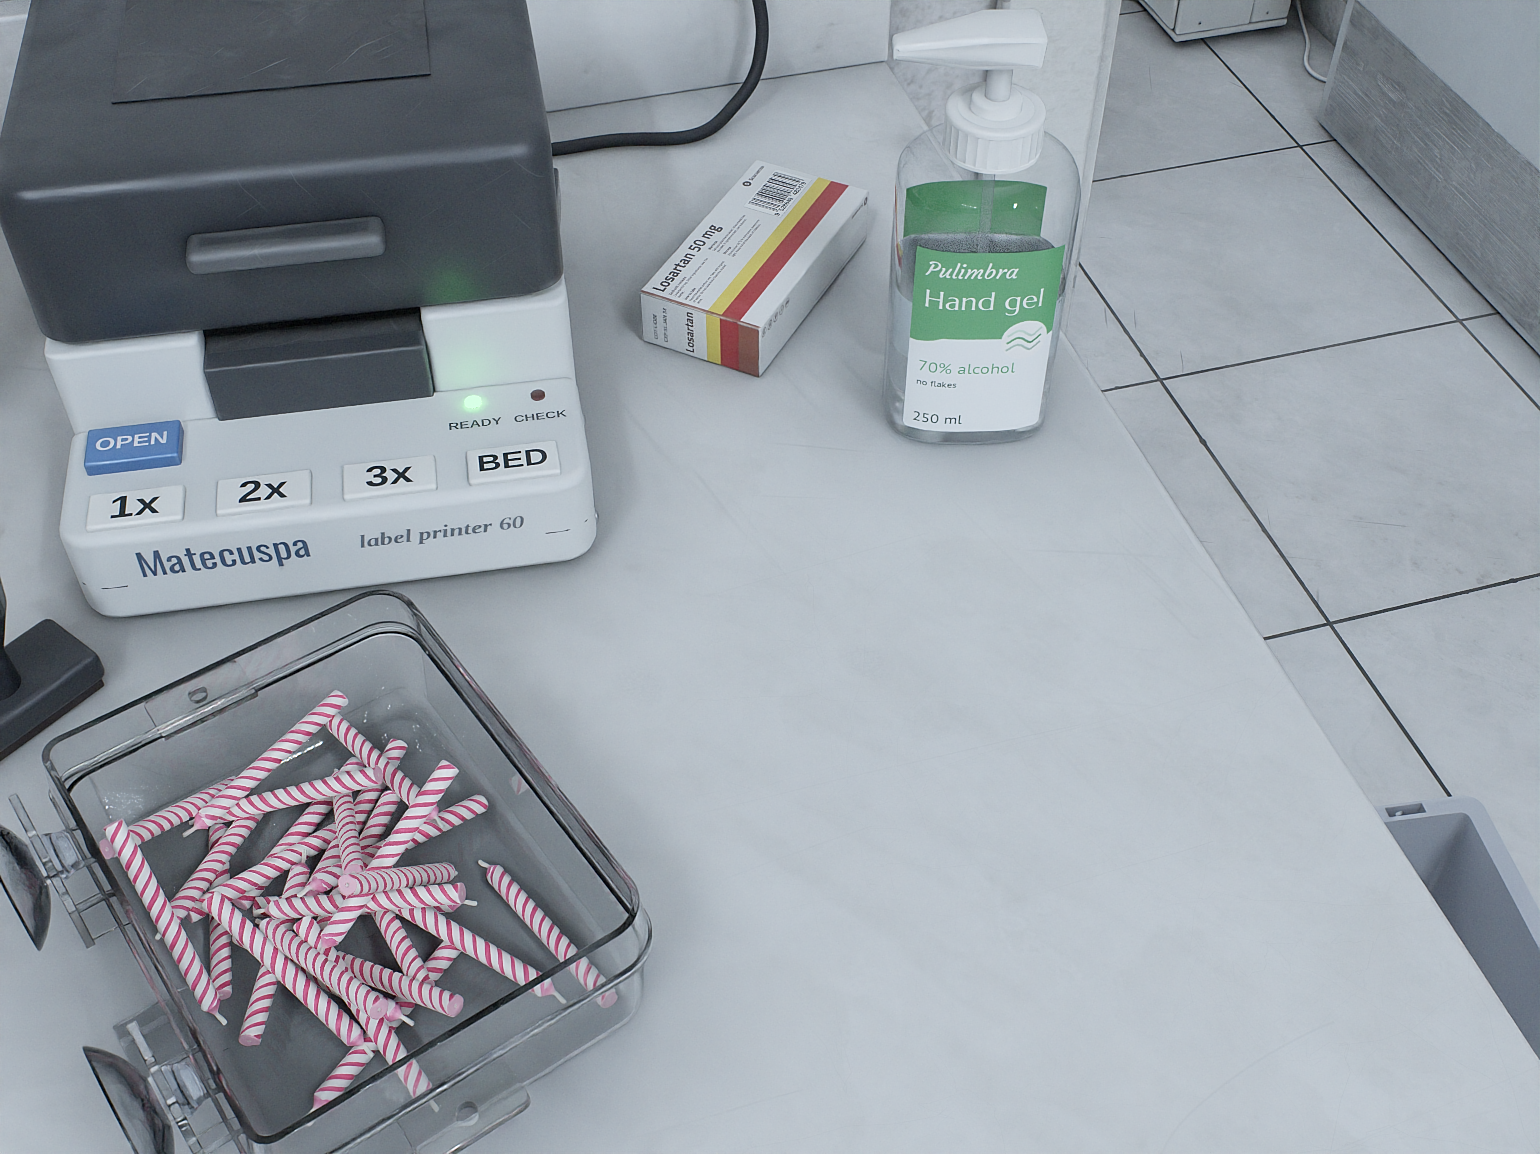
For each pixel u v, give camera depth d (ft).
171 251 1.755
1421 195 7.352
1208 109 8.116
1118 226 7.462
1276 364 6.824
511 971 1.563
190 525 1.794
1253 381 6.751
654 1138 1.484
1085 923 1.634
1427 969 1.603
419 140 1.744
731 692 1.827
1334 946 1.619
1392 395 6.698
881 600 1.920
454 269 1.834
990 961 1.606
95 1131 1.485
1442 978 1.596
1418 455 6.461
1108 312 7.046
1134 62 8.406
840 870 1.674
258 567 1.843
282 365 1.865
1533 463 6.434
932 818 1.717
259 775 1.667
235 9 1.921
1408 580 6.015
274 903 1.571
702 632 1.886
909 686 1.835
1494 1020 1.567
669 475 2.058
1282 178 7.723
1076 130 2.943
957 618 1.902
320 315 1.845
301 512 1.809
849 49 2.679
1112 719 1.805
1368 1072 1.531
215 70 1.831
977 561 1.963
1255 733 1.794
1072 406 2.149
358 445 1.878
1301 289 7.161
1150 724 1.801
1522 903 4.262
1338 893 1.659
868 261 2.355
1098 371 6.787
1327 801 1.734
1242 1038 1.553
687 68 2.620
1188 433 6.538
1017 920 1.636
